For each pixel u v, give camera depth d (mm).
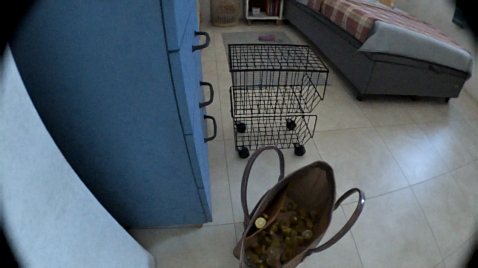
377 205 869
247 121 1245
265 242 743
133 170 494
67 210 291
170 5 264
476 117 1433
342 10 1248
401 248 710
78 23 241
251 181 974
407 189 915
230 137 1158
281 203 754
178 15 307
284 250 733
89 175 486
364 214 843
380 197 897
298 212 838
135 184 533
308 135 1175
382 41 1018
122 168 484
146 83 346
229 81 1539
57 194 271
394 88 1292
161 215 661
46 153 255
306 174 751
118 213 632
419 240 718
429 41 1017
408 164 1027
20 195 180
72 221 298
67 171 312
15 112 182
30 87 284
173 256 731
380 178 971
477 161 1016
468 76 1237
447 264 597
